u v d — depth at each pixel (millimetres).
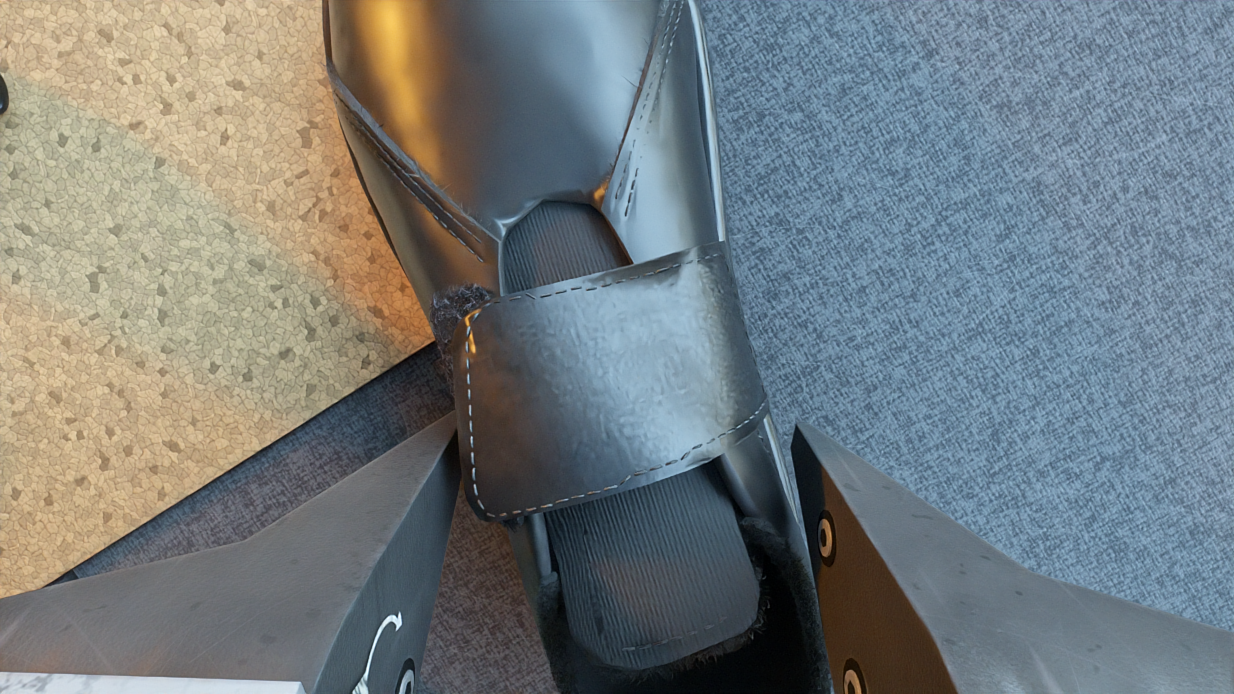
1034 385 156
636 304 96
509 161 104
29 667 60
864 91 151
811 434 111
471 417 94
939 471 159
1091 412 156
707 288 101
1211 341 153
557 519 102
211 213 160
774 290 157
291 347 162
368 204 157
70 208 161
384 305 160
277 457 167
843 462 101
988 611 69
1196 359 153
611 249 105
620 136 103
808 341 157
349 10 113
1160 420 155
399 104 108
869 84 151
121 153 159
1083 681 61
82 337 164
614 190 101
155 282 162
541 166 103
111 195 160
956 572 75
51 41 157
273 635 63
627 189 102
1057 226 152
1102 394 155
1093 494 158
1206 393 154
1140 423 155
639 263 98
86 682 56
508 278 107
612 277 97
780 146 153
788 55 151
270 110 156
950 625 67
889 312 156
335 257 159
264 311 161
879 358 157
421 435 106
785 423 160
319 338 161
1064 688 61
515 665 170
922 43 149
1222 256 151
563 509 101
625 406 91
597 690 127
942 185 152
